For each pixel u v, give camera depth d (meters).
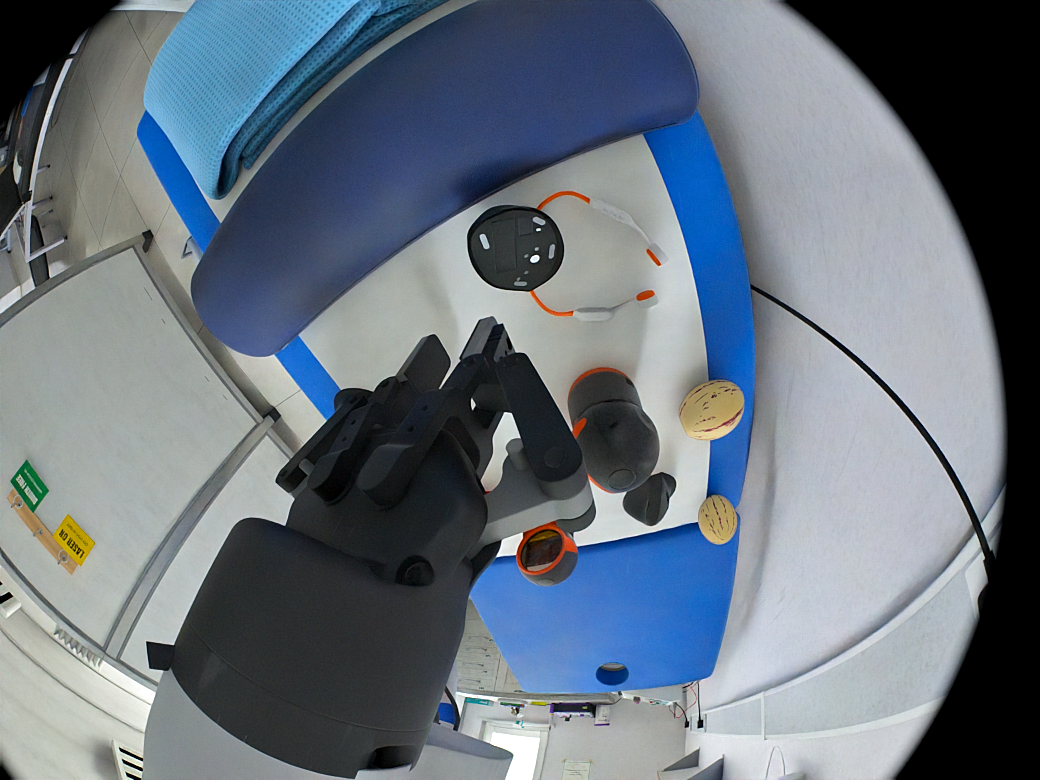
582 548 0.620
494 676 1.887
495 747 0.085
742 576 0.619
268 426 1.447
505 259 0.259
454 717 0.354
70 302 0.548
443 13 0.107
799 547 0.317
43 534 0.408
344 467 0.102
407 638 0.057
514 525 0.076
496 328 0.140
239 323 0.319
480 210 0.272
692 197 0.199
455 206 0.242
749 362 0.292
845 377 0.168
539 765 1.528
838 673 0.105
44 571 0.375
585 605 0.665
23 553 0.310
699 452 0.400
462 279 0.328
